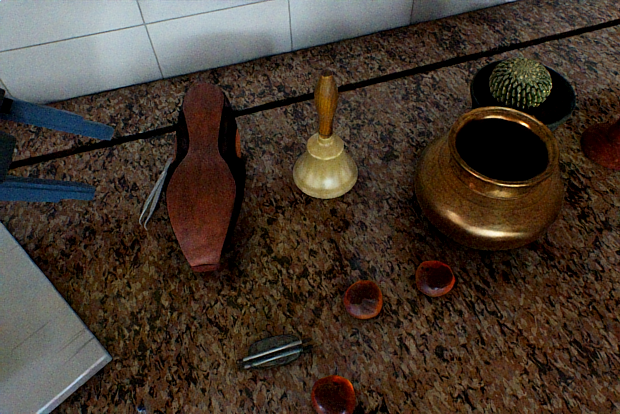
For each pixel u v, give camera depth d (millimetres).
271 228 576
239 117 689
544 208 478
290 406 459
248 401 462
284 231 573
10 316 501
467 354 484
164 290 531
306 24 748
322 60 759
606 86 710
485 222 473
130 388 471
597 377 470
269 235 570
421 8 794
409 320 506
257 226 578
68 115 374
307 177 599
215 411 457
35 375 465
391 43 780
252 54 758
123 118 690
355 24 776
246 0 688
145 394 468
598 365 476
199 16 685
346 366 479
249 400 462
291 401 461
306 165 595
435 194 495
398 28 803
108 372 481
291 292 527
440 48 770
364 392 465
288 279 536
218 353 489
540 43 775
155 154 649
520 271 537
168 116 691
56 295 514
